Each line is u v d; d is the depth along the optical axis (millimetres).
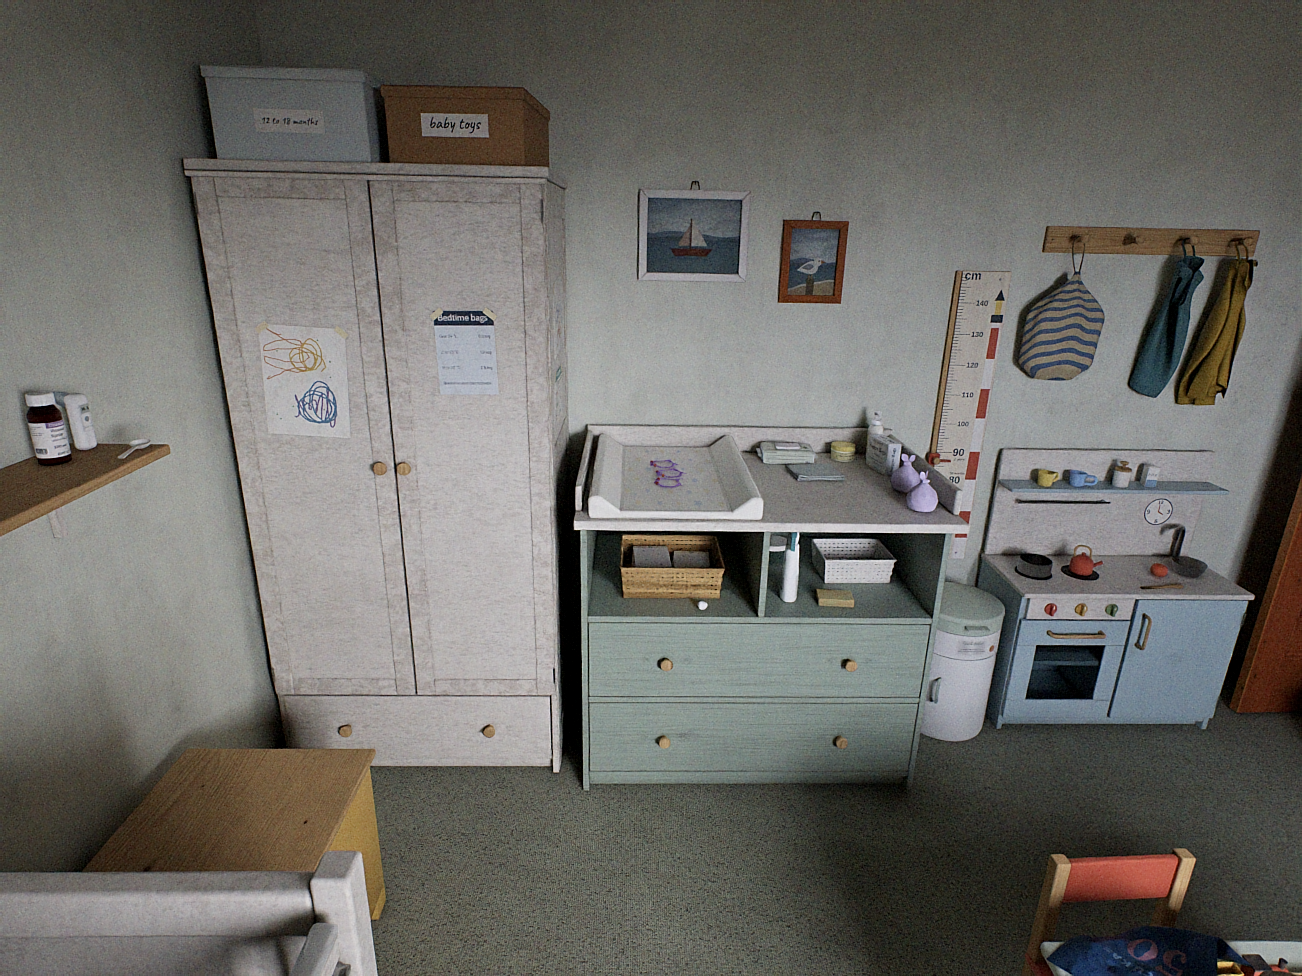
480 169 1774
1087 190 2351
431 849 2058
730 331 2465
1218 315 2393
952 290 2440
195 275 1859
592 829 2138
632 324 2450
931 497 2008
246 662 2128
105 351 1544
